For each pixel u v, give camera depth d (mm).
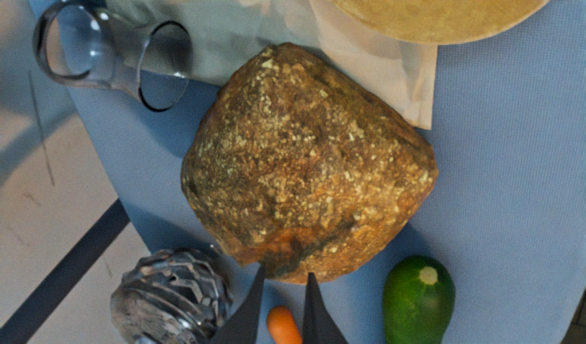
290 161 318
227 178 340
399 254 444
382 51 330
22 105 832
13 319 604
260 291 270
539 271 393
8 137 820
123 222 713
